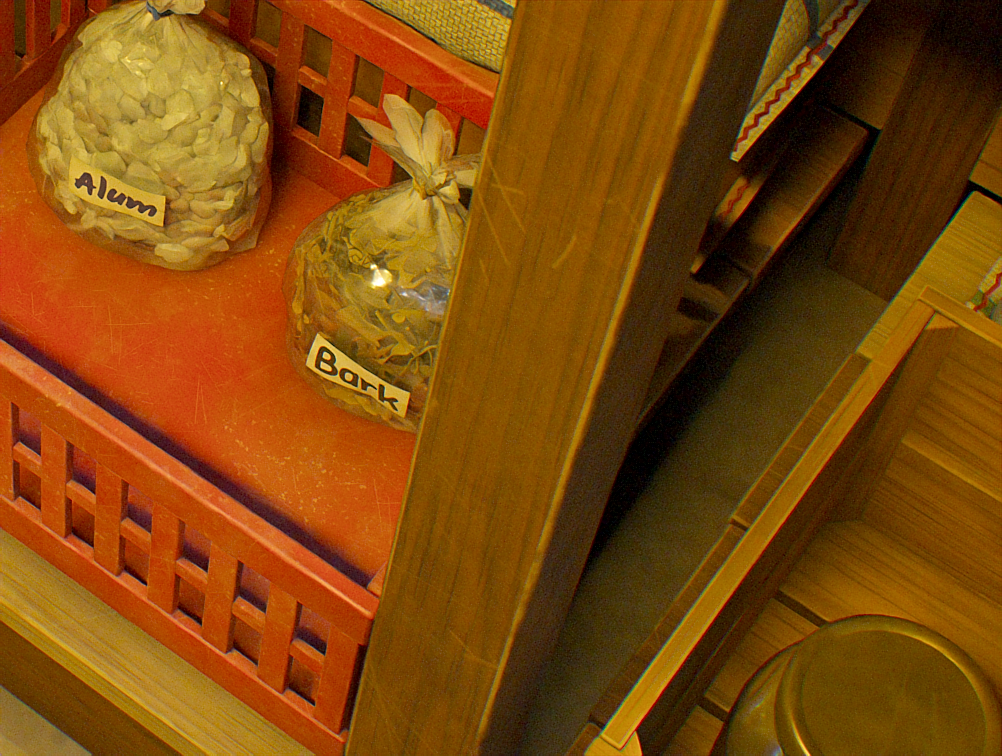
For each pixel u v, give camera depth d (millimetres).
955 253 1439
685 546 1473
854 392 1140
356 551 1298
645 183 725
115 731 1334
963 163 1464
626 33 689
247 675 1219
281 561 1116
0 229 1423
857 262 1578
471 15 1332
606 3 687
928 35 1417
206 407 1351
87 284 1400
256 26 1460
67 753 1382
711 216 1381
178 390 1358
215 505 1129
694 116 702
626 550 1470
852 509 1302
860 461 1261
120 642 1271
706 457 1512
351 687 1161
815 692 1028
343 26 1327
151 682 1258
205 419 1346
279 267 1411
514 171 762
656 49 686
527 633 966
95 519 1220
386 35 1309
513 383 837
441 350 853
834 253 1587
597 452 874
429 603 975
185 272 1407
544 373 822
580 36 703
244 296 1398
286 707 1213
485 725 1014
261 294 1399
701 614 1067
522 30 717
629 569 1462
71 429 1169
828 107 1687
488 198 780
